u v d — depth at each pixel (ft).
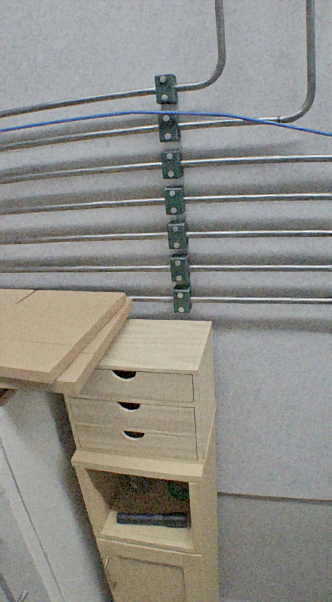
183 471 2.102
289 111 1.958
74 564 2.549
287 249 2.238
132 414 2.104
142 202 2.223
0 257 2.707
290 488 2.908
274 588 3.515
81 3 1.967
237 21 1.845
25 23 2.069
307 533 3.117
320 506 2.967
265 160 1.987
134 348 2.149
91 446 2.276
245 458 2.886
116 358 2.067
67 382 1.649
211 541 2.781
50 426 2.314
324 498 2.875
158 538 2.405
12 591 2.334
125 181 2.304
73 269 2.487
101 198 2.377
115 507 2.663
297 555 3.254
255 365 2.567
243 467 2.925
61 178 2.386
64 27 2.036
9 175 2.456
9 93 2.249
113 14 1.958
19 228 2.585
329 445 2.676
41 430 2.215
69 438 2.545
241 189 2.172
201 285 2.443
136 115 2.144
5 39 2.128
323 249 2.188
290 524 3.116
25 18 2.058
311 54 1.743
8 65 2.184
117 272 2.541
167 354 2.063
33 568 2.130
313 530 3.089
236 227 2.259
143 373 1.983
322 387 2.516
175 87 1.948
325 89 1.875
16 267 2.597
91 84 2.130
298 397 2.585
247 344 2.523
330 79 1.851
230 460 2.925
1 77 2.221
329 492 2.842
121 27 1.976
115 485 2.744
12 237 2.623
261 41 1.857
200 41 1.922
